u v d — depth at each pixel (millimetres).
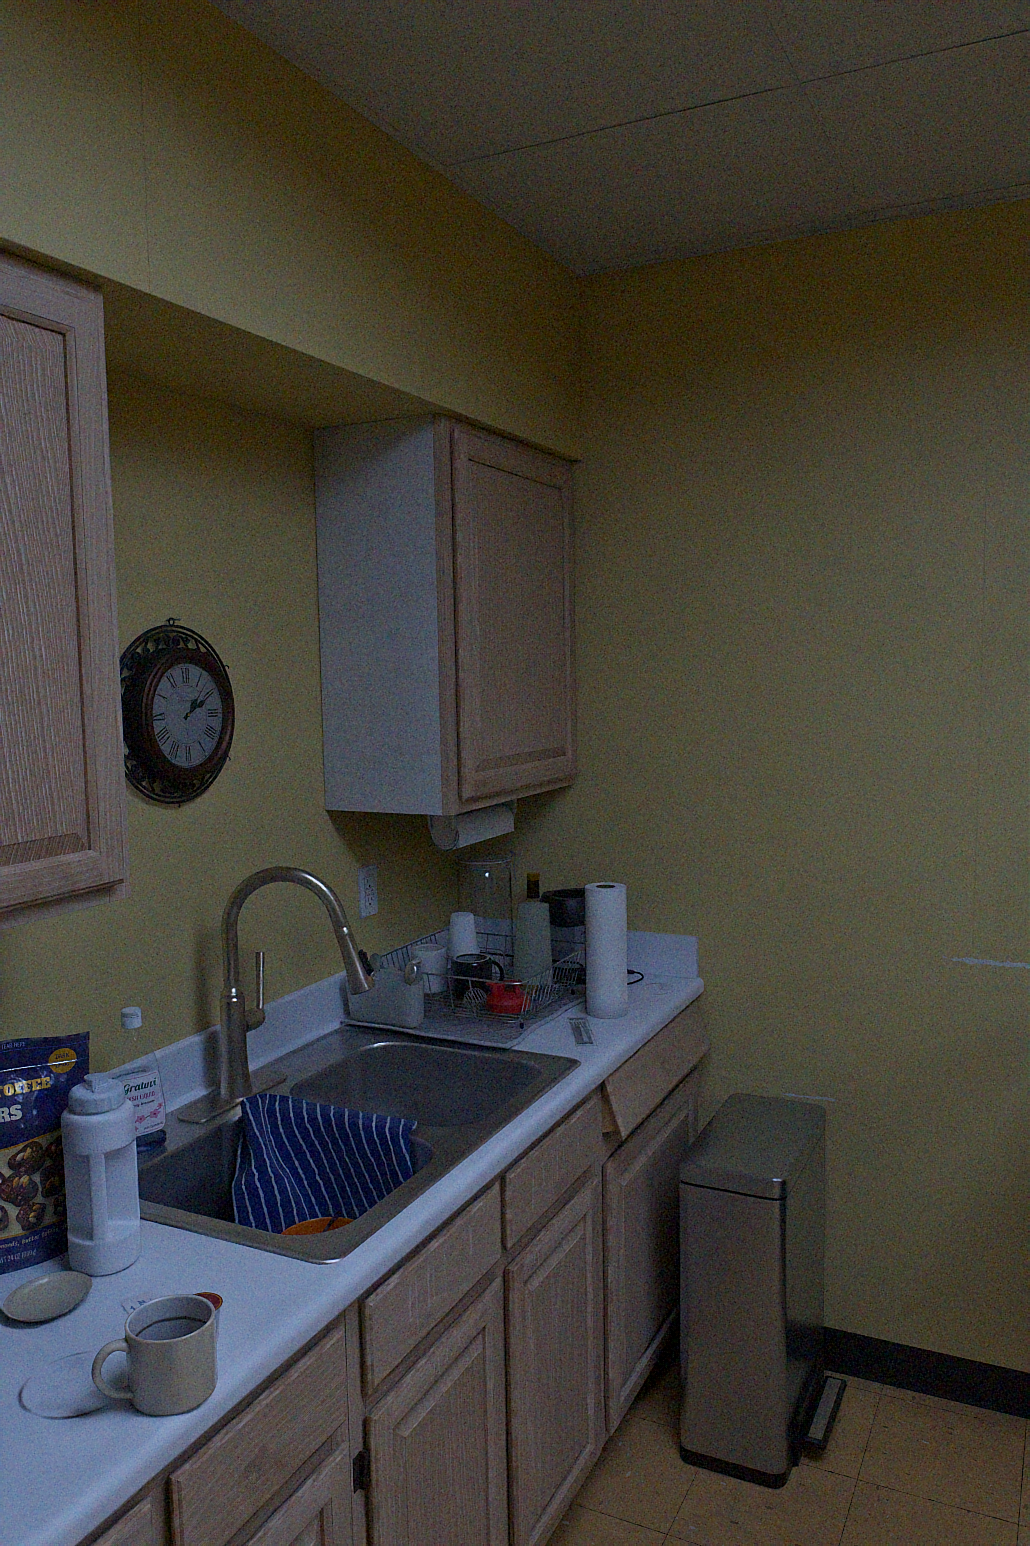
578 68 1794
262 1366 1282
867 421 2500
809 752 2618
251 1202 1863
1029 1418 2521
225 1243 1532
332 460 2360
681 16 1654
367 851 2596
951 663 2468
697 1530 2219
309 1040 2363
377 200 1973
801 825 2640
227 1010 2021
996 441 2391
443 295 2182
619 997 2472
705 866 2750
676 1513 2265
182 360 1828
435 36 1694
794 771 2637
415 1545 1605
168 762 1947
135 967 1962
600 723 2837
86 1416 1178
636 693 2789
